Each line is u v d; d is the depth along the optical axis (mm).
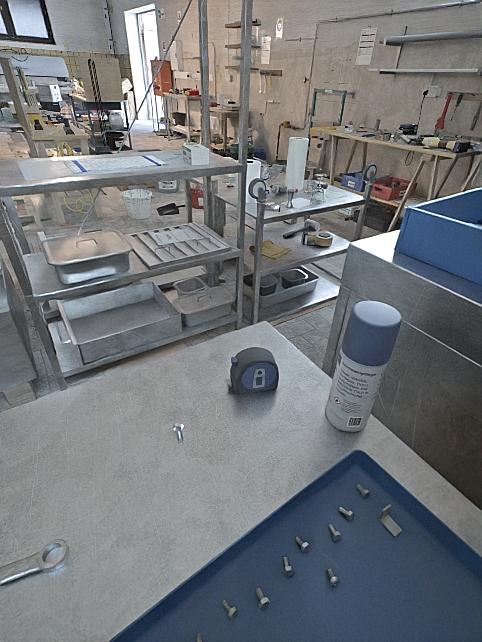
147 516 427
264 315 2223
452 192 3509
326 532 415
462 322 666
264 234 2408
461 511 445
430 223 727
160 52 7978
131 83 9977
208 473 473
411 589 375
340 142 4474
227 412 558
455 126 3334
